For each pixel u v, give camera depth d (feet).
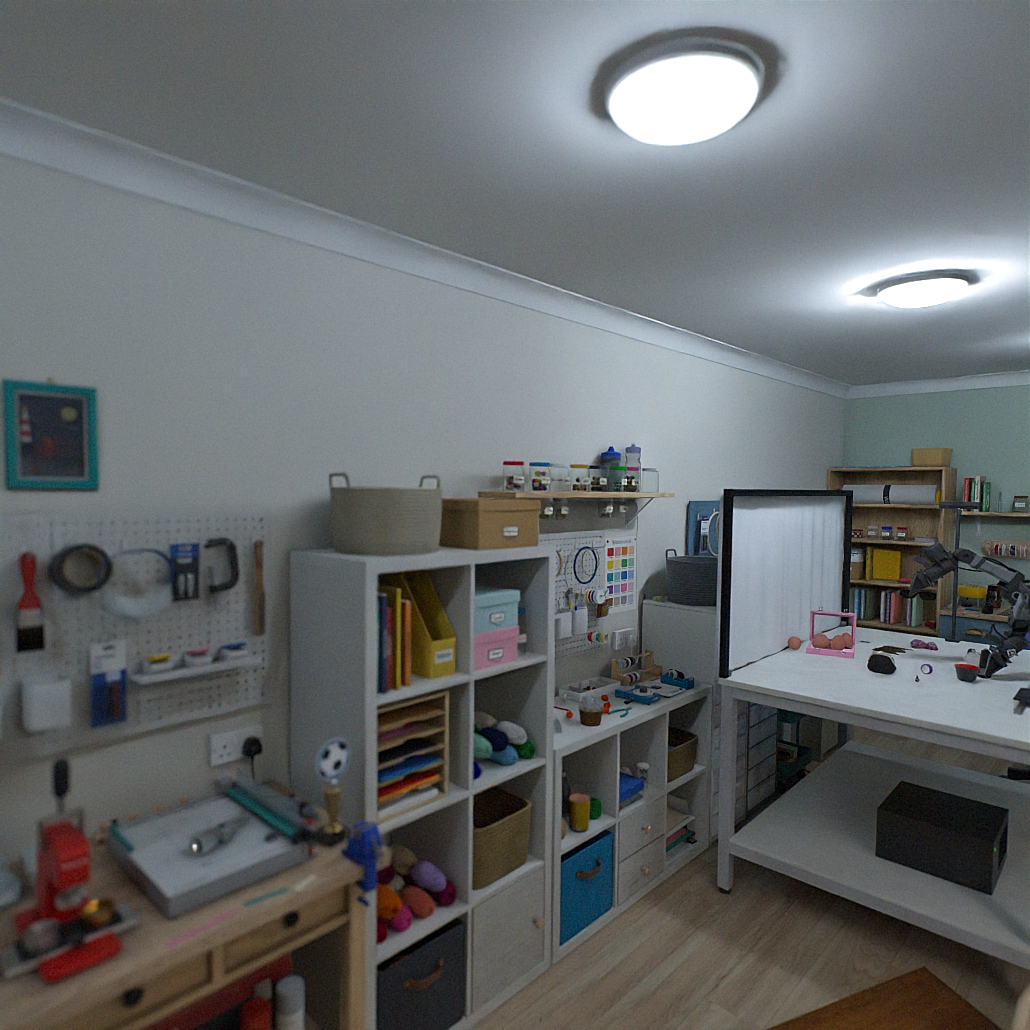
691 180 5.924
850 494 12.698
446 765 6.709
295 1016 5.468
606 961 8.000
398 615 6.259
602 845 8.582
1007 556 15.486
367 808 5.972
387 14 3.899
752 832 9.458
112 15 3.953
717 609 9.270
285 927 5.130
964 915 7.703
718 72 4.187
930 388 16.418
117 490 5.673
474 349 8.442
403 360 7.681
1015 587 9.699
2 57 4.365
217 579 6.210
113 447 5.639
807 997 7.492
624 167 5.695
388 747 6.211
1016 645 9.288
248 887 4.955
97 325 5.520
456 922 6.983
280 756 6.827
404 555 6.356
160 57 4.326
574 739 8.121
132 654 5.733
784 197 6.255
